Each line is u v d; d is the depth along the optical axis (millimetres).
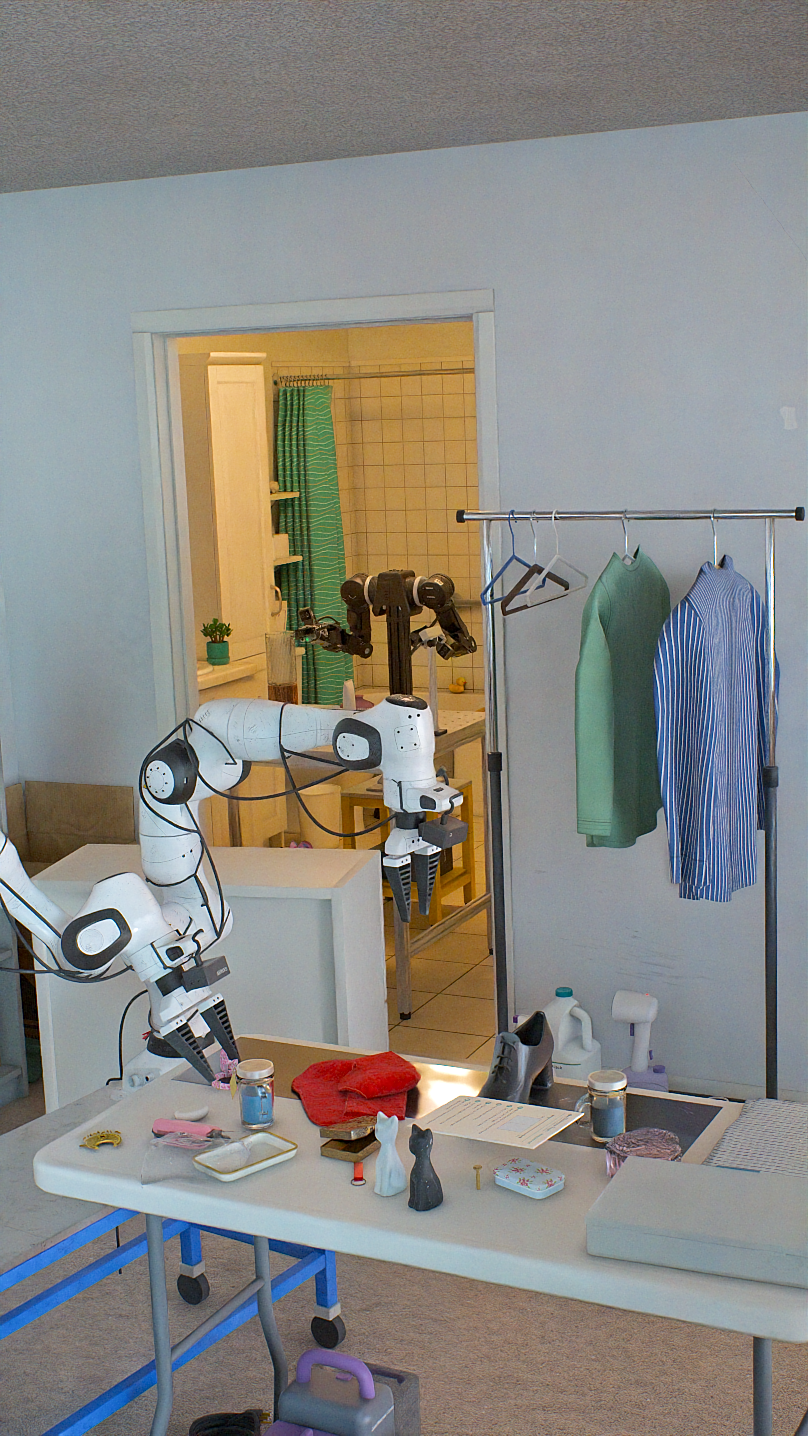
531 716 4692
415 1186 2484
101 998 4266
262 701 3159
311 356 8377
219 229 4825
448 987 5718
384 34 3068
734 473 4353
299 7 2830
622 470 4470
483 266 4529
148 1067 3398
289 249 4748
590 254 4408
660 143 4288
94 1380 3492
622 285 4388
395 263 4629
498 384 4568
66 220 5023
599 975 4740
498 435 4591
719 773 4066
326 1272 3536
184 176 4842
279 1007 4163
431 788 2968
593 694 3988
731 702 4161
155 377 4991
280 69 3354
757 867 4504
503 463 4600
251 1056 3096
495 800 4431
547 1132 2557
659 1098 2843
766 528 4030
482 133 4288
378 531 8811
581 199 4393
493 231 4502
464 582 8665
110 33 2971
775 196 4196
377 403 8692
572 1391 3388
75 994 4280
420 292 4614
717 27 3121
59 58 3165
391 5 2842
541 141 4410
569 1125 2753
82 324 5061
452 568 8678
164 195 4878
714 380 4333
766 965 4212
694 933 4606
